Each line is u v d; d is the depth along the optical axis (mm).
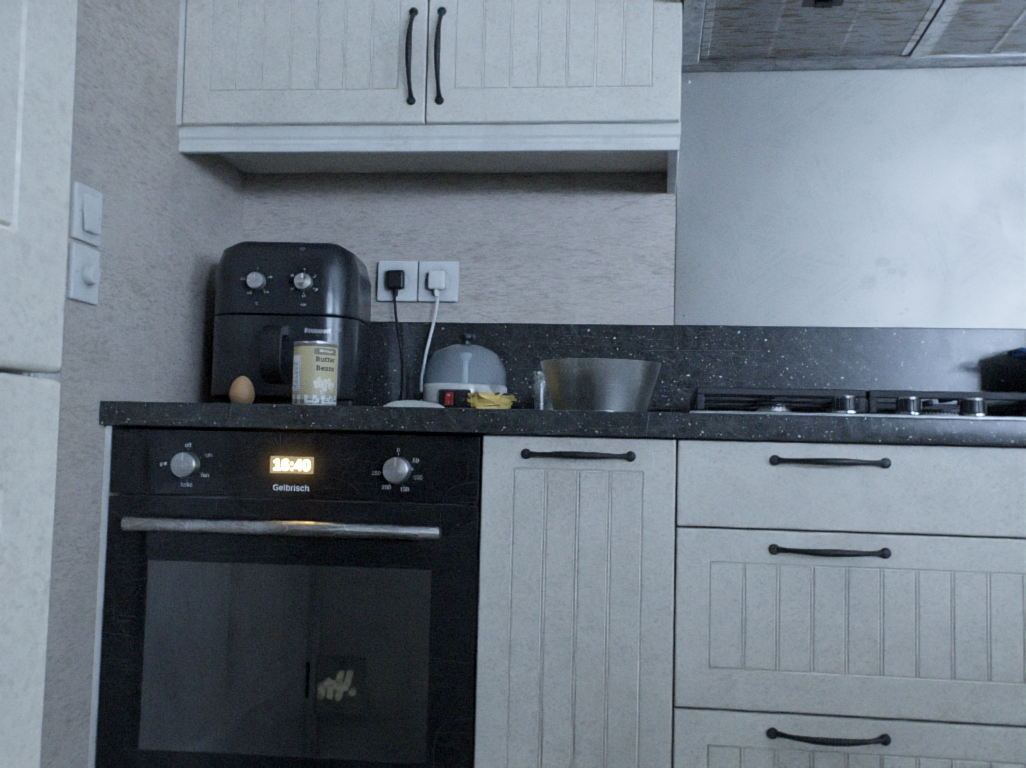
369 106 2153
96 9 1890
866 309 2390
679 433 1808
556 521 1841
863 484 1791
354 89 2161
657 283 2446
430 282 2460
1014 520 1763
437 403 2256
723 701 1794
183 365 2252
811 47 2324
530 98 2120
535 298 2474
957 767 1750
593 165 2416
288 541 1887
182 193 2235
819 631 1785
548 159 2377
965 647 1759
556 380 1942
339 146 2178
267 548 1890
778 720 1783
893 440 1771
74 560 1847
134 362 2043
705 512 1816
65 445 1812
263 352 2122
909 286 2384
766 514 1805
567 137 2131
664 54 2097
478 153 2344
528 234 2484
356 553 1873
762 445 1812
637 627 1816
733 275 2426
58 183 567
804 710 1780
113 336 1963
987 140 2385
